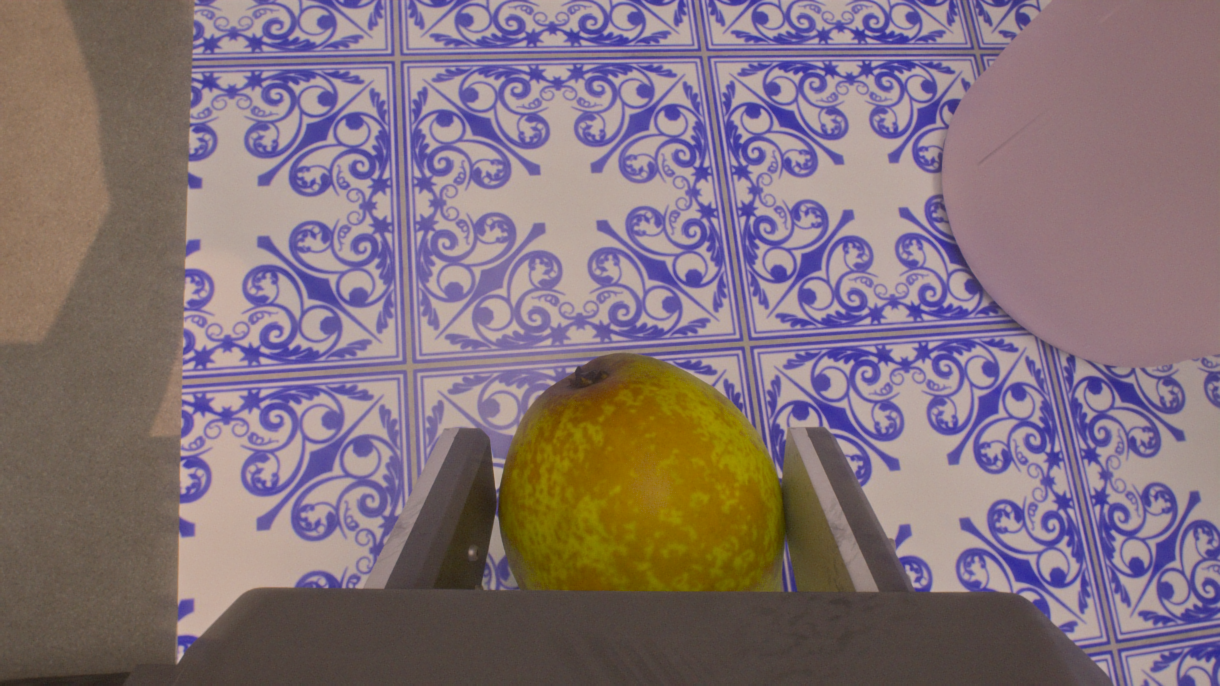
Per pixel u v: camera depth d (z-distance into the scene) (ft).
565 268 0.656
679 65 0.717
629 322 0.652
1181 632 0.646
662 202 0.681
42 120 3.311
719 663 0.261
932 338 0.682
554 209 0.668
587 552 0.432
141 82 3.405
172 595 2.935
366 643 0.273
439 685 0.256
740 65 0.725
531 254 0.656
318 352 0.615
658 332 0.653
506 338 0.636
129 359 3.121
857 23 0.752
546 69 0.699
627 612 0.282
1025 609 0.278
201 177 0.637
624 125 0.695
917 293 0.691
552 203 0.669
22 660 2.819
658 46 0.719
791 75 0.729
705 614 0.280
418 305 0.633
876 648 0.264
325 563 0.578
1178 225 0.490
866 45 0.747
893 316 0.682
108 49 3.423
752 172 0.699
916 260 0.698
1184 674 0.637
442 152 0.668
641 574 0.426
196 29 0.668
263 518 0.581
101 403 3.067
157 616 2.911
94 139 3.318
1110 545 0.656
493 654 0.267
